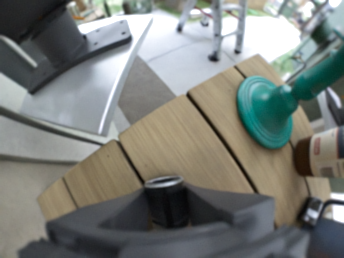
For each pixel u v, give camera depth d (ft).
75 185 0.322
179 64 3.420
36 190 0.347
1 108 0.229
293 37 5.335
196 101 0.415
